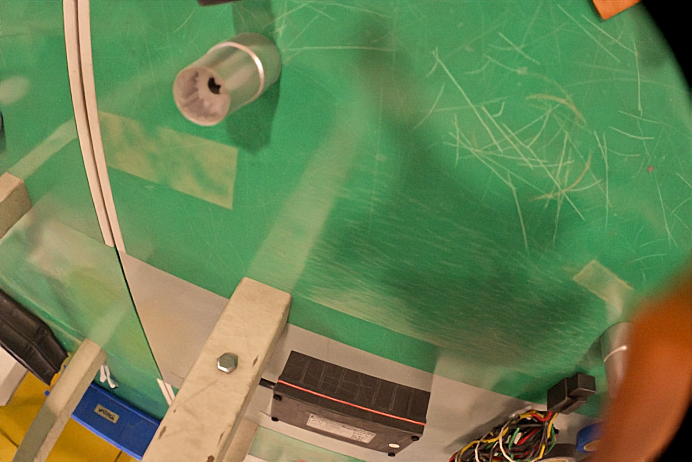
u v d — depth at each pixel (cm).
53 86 20.9
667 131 10.1
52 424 46.4
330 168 19.1
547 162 14.4
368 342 28.5
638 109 10.4
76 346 66.6
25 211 32.6
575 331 20.3
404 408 30.0
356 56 14.6
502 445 27.3
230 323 25.0
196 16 15.2
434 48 13.1
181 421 19.9
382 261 22.2
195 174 22.5
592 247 16.0
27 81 21.3
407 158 17.2
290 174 20.2
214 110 14.4
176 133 20.7
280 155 19.5
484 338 23.8
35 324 65.3
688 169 10.4
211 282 30.0
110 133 22.4
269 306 26.5
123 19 16.1
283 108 17.5
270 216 22.8
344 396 30.5
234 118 18.8
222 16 14.9
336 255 23.2
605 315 18.4
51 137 24.7
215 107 14.5
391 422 28.9
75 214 30.9
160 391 61.9
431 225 19.3
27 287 55.1
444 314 23.5
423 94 14.7
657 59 8.4
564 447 31.5
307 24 14.2
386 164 17.8
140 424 83.7
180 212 25.4
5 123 25.6
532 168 14.9
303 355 33.0
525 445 25.5
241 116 18.6
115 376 69.4
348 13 13.3
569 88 11.7
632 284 16.1
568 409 22.6
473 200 17.3
